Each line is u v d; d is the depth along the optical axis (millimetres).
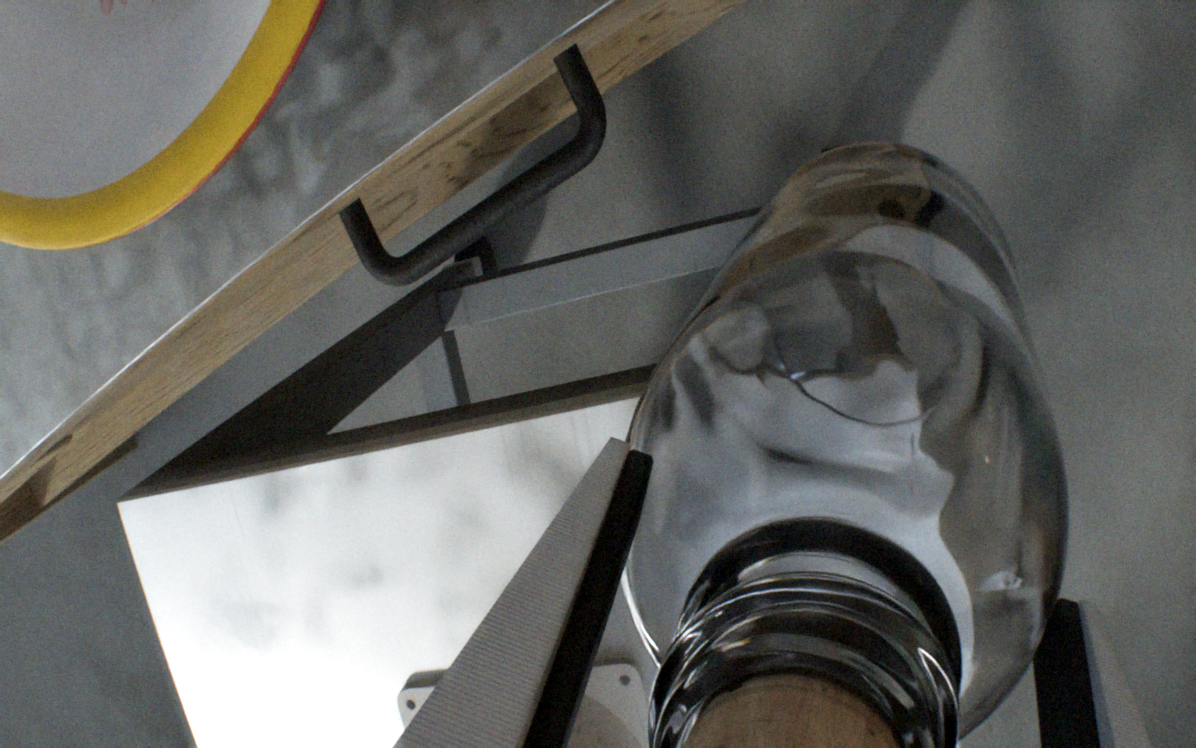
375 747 529
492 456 477
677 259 894
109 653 1391
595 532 70
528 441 472
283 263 450
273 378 1228
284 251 329
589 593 67
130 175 265
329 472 496
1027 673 1134
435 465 484
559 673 61
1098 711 67
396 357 842
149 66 290
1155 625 1091
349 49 294
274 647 527
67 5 301
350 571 506
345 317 1192
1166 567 1073
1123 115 978
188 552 525
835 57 1026
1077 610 75
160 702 1391
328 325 1198
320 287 954
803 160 1057
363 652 516
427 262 391
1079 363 1045
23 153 282
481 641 58
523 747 56
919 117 1023
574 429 467
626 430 462
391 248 1162
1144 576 1081
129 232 269
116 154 272
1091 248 1016
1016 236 1030
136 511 527
